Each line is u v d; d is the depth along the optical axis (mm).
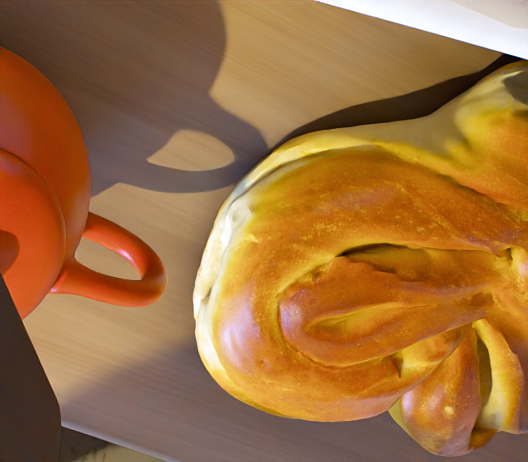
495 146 480
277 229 472
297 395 495
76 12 450
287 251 470
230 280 479
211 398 548
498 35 321
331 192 473
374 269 474
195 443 558
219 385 546
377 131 488
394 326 485
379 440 584
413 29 487
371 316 484
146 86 470
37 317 506
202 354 504
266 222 474
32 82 416
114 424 541
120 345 523
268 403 503
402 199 472
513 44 324
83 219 430
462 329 508
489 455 606
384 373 495
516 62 496
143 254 469
